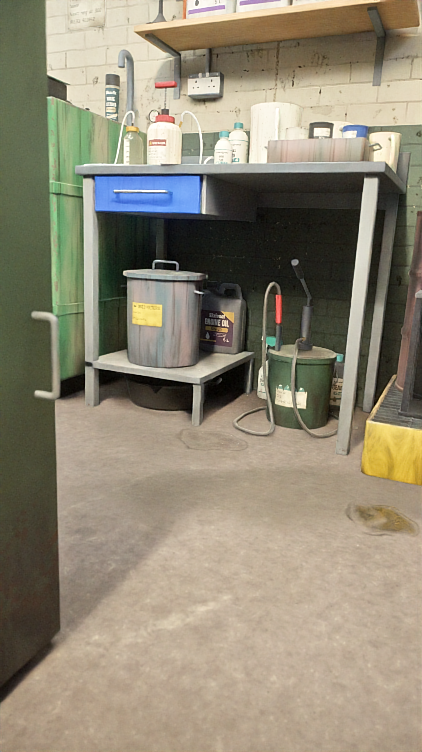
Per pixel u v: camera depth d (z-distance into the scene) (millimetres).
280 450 1802
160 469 1607
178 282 1996
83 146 2064
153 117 2194
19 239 691
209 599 1031
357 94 2109
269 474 1609
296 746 735
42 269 736
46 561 832
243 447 1813
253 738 744
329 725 770
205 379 1993
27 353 732
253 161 2082
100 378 2516
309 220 2278
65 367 2148
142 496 1432
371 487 1553
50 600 855
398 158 2075
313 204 2199
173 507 1381
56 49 2599
